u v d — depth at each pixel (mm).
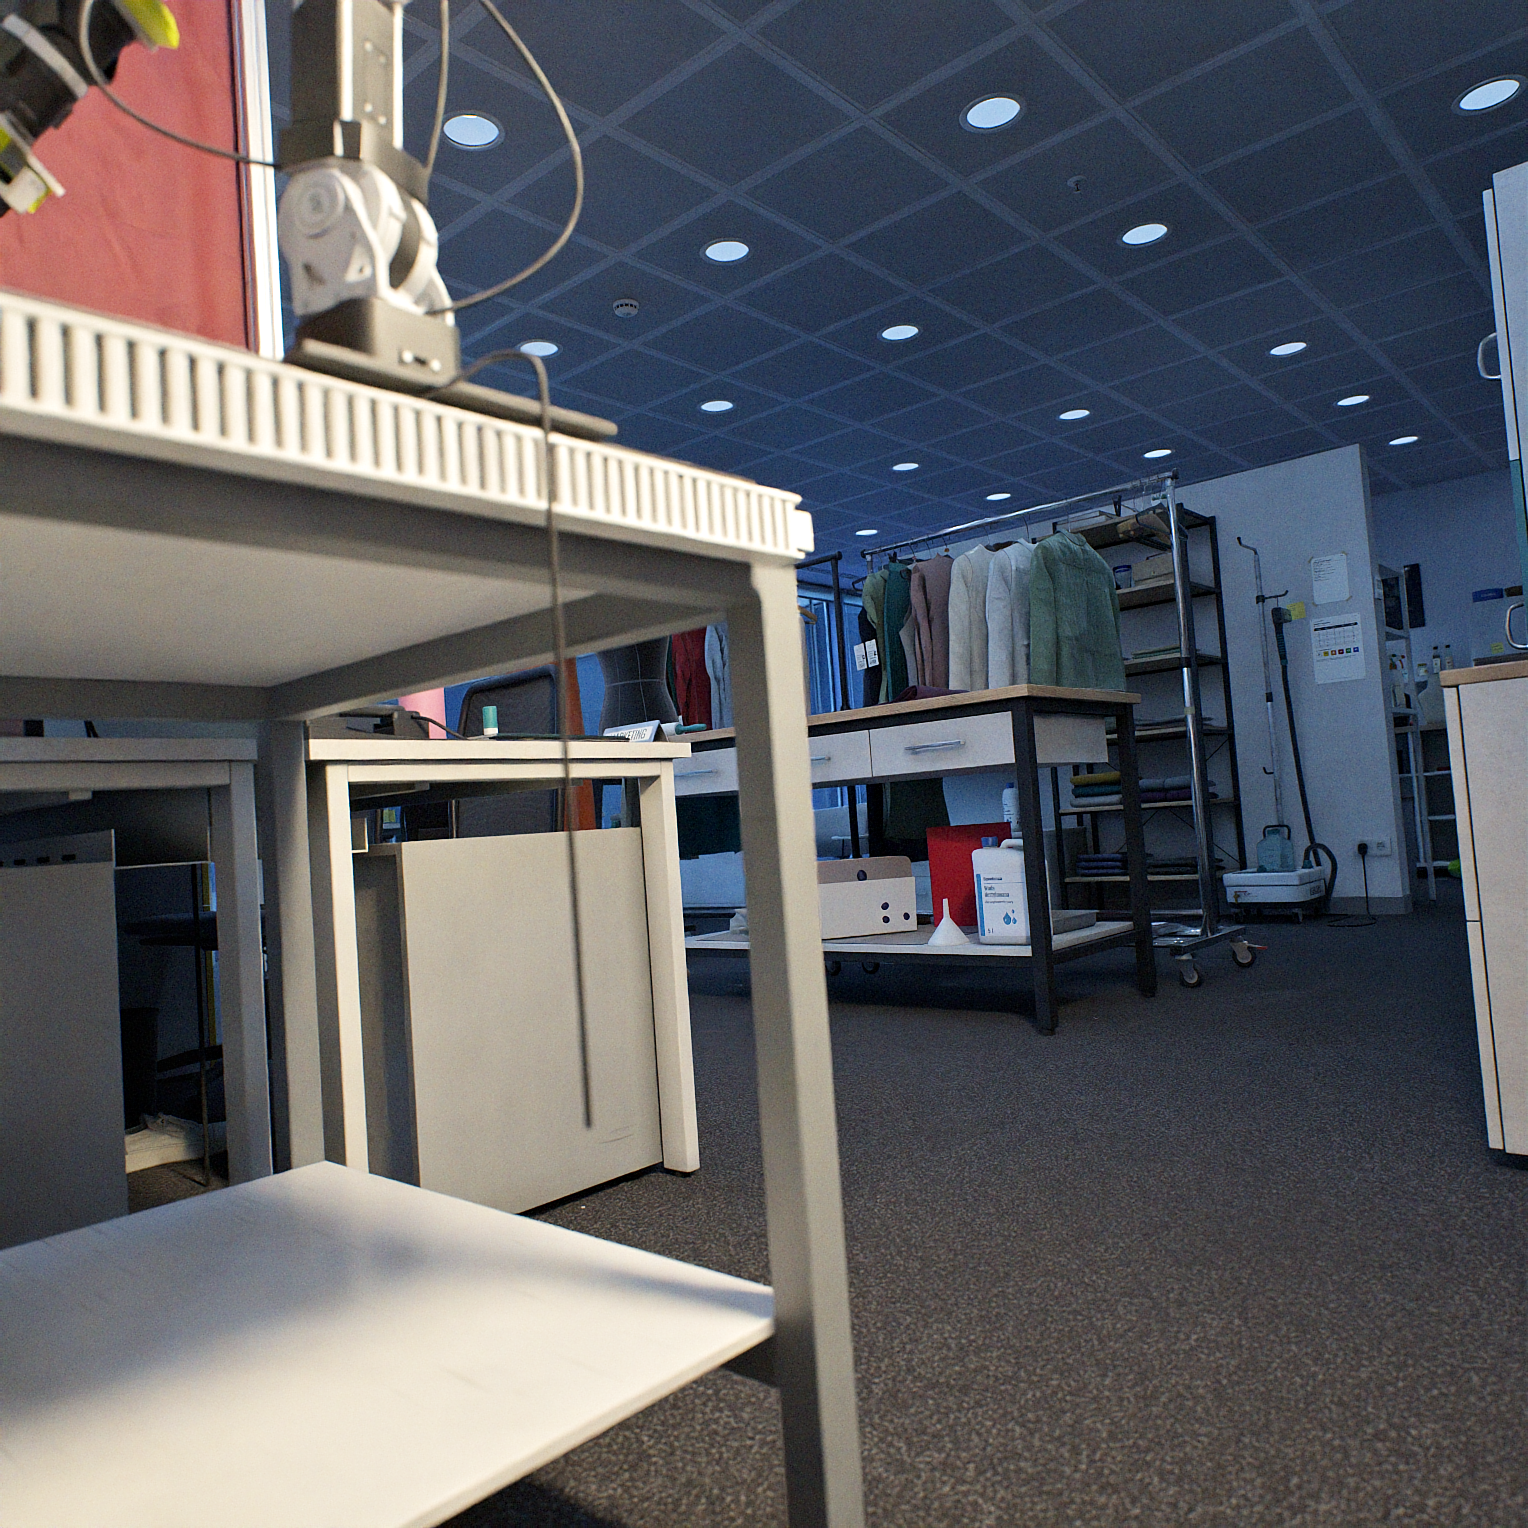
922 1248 1586
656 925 2013
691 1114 1985
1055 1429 1105
